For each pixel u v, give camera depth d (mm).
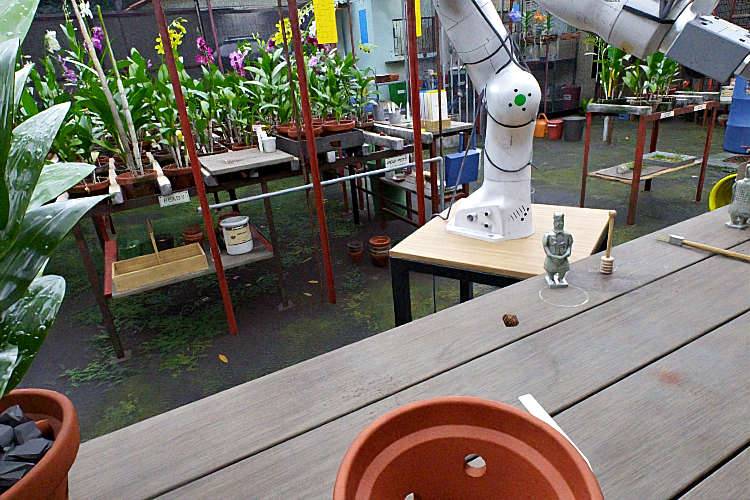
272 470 489
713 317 668
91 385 2106
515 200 1141
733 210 936
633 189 3150
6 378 275
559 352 627
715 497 417
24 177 310
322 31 2193
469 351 647
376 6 10734
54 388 2111
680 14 546
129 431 562
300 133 2348
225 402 594
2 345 358
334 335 2303
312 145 2293
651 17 540
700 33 504
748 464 445
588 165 4785
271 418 560
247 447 521
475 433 390
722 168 4277
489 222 1173
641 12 546
